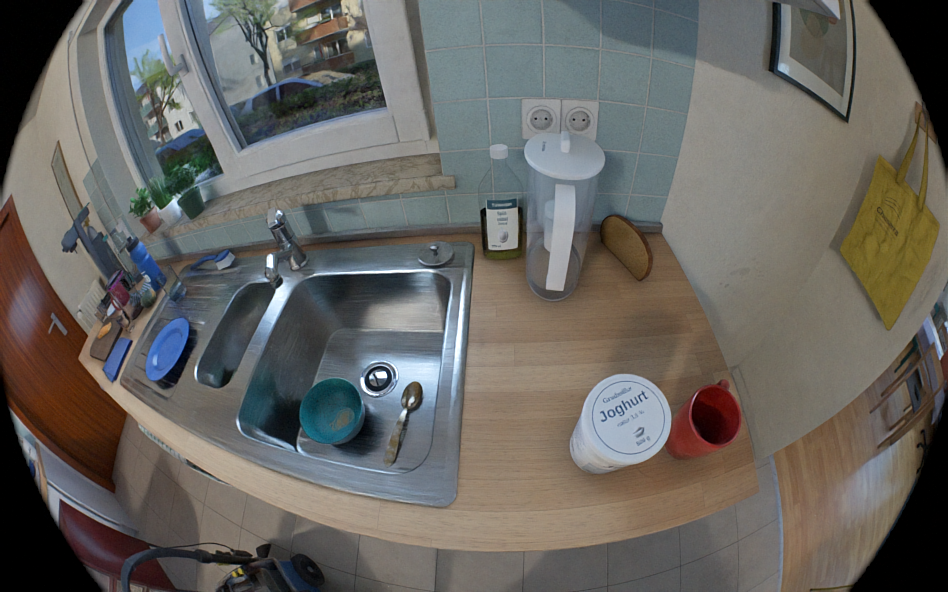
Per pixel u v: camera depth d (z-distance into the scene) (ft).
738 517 2.274
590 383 1.337
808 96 0.955
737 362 3.785
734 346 3.401
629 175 1.829
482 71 1.431
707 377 1.243
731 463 0.902
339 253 2.179
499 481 1.068
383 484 1.065
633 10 1.038
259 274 2.114
